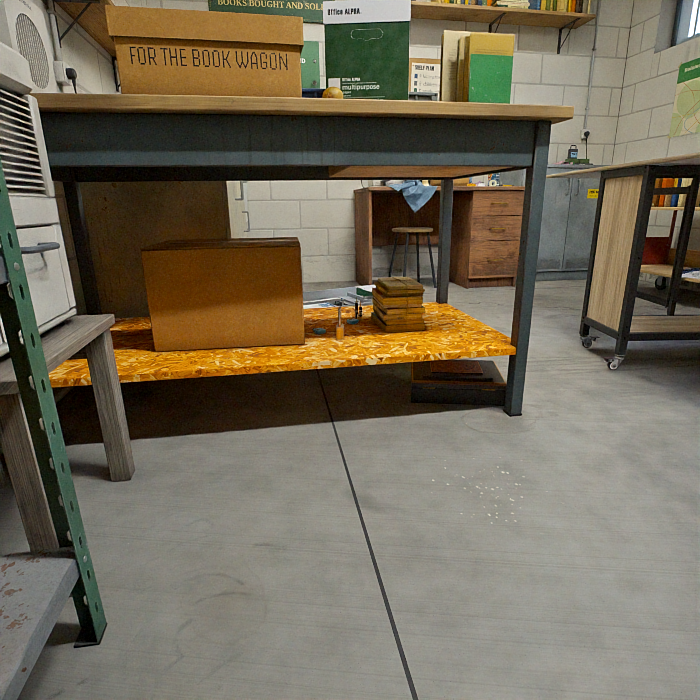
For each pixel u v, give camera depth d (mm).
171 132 1026
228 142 1052
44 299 829
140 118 1007
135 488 1066
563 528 916
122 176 1604
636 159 3783
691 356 1926
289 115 1059
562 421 1368
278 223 3709
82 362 1259
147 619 723
